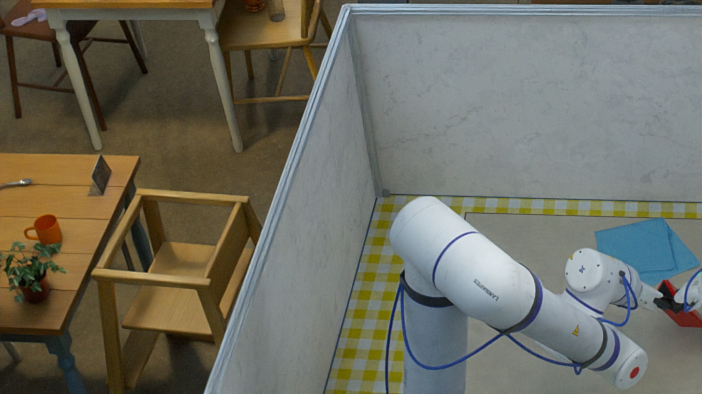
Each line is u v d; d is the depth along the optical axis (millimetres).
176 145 5384
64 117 5595
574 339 2719
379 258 3736
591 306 3001
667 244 3664
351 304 3605
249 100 5291
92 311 4684
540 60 3593
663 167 3749
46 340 3702
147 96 5662
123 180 4098
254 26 5211
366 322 3548
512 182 3857
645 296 3131
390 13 3546
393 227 2623
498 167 3831
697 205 3793
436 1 6045
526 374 3360
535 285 2564
